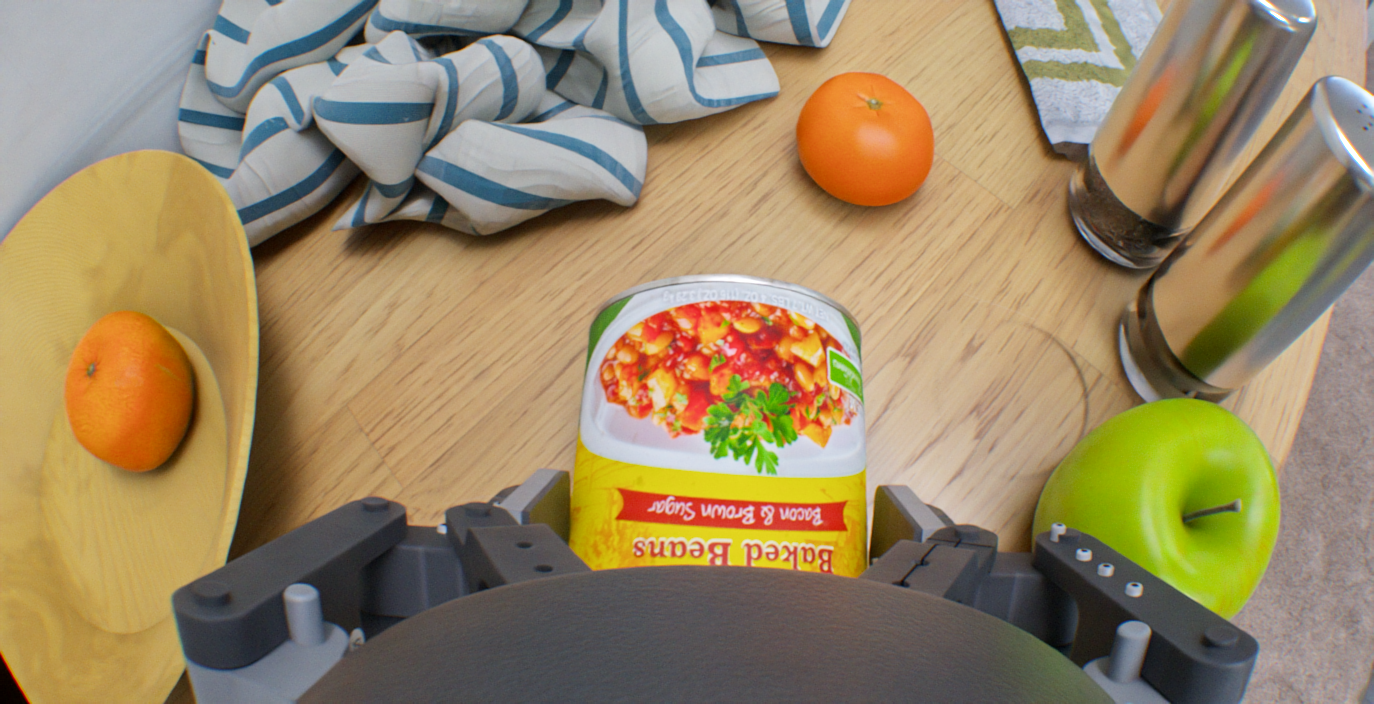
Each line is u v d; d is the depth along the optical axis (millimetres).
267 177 241
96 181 225
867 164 241
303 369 241
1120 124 214
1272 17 141
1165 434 150
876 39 316
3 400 200
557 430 228
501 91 253
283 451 224
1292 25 139
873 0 331
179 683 174
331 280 261
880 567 89
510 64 255
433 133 239
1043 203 265
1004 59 308
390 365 241
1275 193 141
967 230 260
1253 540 131
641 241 264
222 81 258
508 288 256
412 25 255
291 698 59
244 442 161
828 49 313
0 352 203
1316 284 137
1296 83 305
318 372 241
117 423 180
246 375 172
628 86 265
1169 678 62
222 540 146
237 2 261
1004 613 106
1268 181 144
